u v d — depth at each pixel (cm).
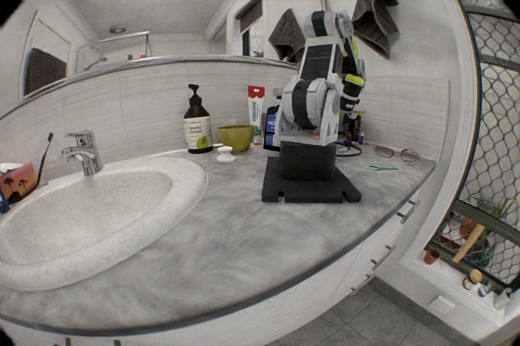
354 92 41.6
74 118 28.2
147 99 38.6
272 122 41.9
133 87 34.9
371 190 22.9
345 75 43.4
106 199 29.7
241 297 9.8
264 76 52.5
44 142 23.7
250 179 27.7
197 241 14.4
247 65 48.1
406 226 52.3
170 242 14.0
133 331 6.1
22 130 16.3
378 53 42.1
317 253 13.1
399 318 44.5
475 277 22.0
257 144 52.6
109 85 30.7
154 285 9.3
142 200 31.8
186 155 43.8
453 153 31.8
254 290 10.2
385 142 54.2
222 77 46.4
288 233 15.5
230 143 42.1
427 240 43.2
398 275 55.0
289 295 19.7
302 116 22.5
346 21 20.3
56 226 20.2
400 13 25.1
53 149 26.6
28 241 11.3
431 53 26.0
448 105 29.4
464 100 23.3
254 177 28.4
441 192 37.6
